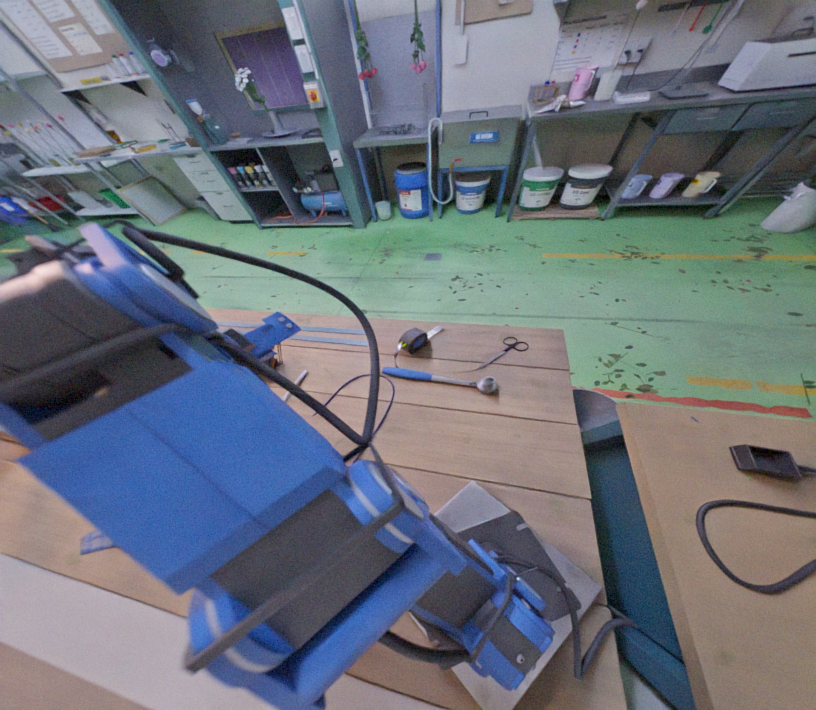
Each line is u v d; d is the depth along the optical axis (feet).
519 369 1.821
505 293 6.173
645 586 1.489
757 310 5.103
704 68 5.991
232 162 8.360
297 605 0.309
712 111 5.318
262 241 9.216
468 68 6.645
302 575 0.290
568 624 1.010
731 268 5.917
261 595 0.303
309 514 0.330
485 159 7.082
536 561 1.115
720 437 1.418
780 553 1.112
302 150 9.018
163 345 0.341
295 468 0.327
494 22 5.928
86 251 0.517
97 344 0.301
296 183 8.996
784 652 0.950
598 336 5.104
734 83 5.324
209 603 0.293
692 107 5.325
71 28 7.156
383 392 1.818
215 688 0.881
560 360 1.831
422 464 1.489
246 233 9.774
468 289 6.405
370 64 6.841
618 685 0.942
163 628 1.109
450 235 8.133
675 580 1.098
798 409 3.881
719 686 0.918
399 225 8.908
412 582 0.335
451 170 7.258
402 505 0.330
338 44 6.043
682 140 7.217
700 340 4.808
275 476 0.320
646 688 1.290
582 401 3.782
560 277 6.332
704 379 4.325
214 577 0.296
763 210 7.232
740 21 5.405
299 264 7.972
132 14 5.651
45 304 0.277
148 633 1.067
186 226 10.810
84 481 0.278
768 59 4.846
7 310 0.268
